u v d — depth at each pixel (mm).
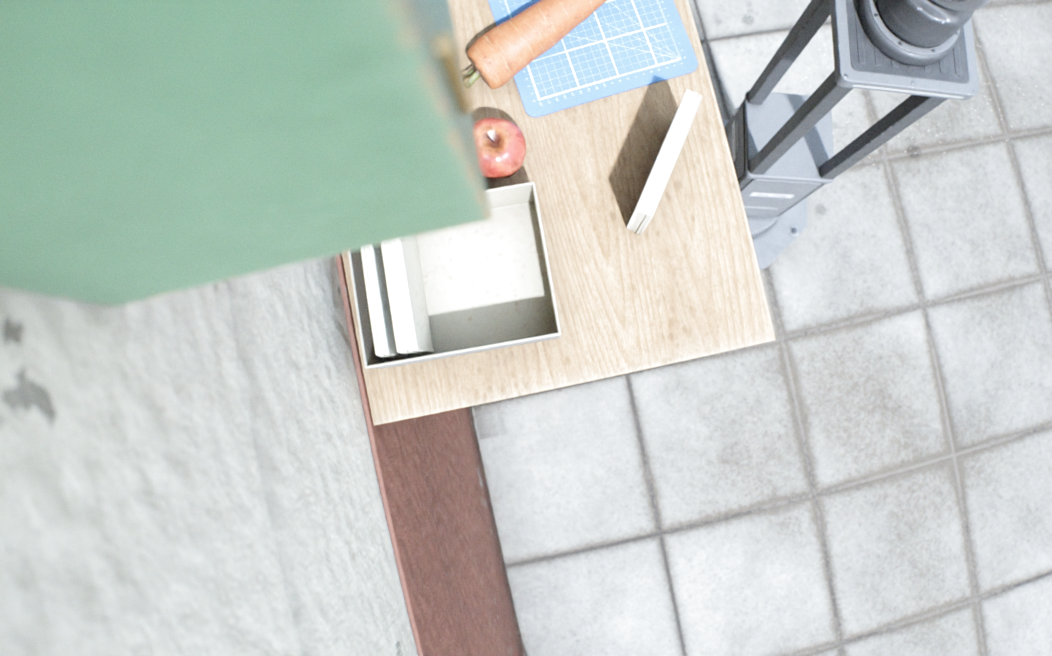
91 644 253
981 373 1632
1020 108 1692
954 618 1580
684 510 1608
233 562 394
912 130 1685
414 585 773
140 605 294
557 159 789
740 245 781
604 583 1593
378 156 211
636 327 773
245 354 483
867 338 1641
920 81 755
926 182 1674
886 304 1648
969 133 1685
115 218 204
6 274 228
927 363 1635
